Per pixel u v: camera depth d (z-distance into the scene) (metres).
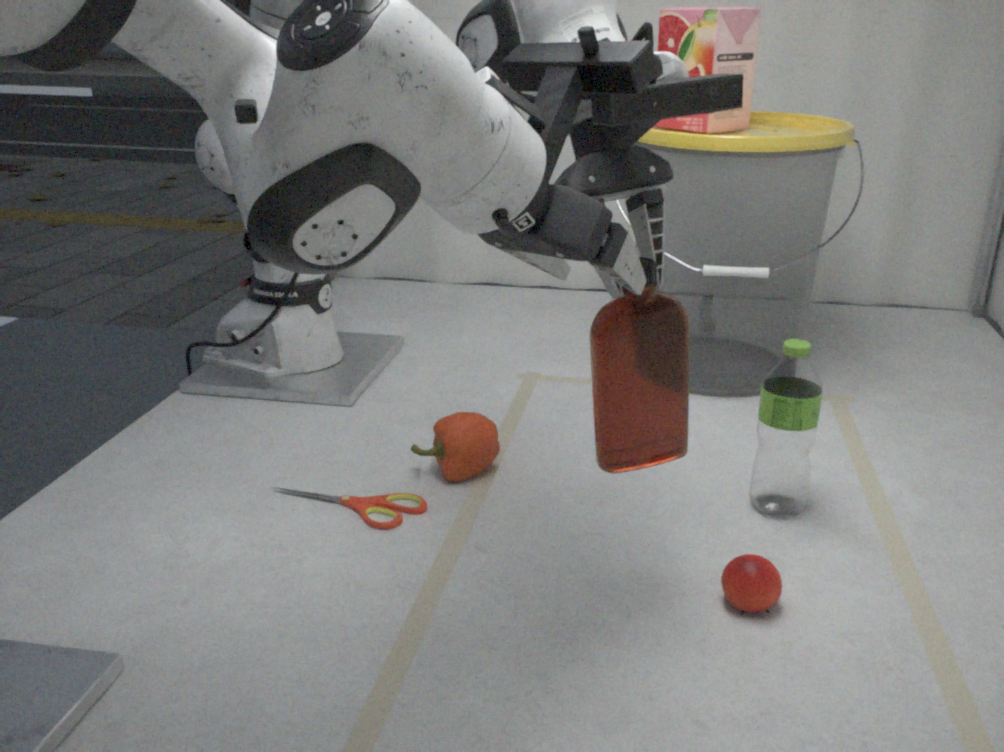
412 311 1.759
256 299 1.401
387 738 0.739
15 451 3.046
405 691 0.788
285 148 0.545
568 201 0.667
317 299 1.404
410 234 1.932
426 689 0.791
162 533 1.024
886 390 1.399
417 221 1.915
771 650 0.839
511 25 0.829
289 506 1.077
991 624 0.877
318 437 1.248
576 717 0.760
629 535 1.018
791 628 0.868
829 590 0.925
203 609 0.896
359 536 1.016
